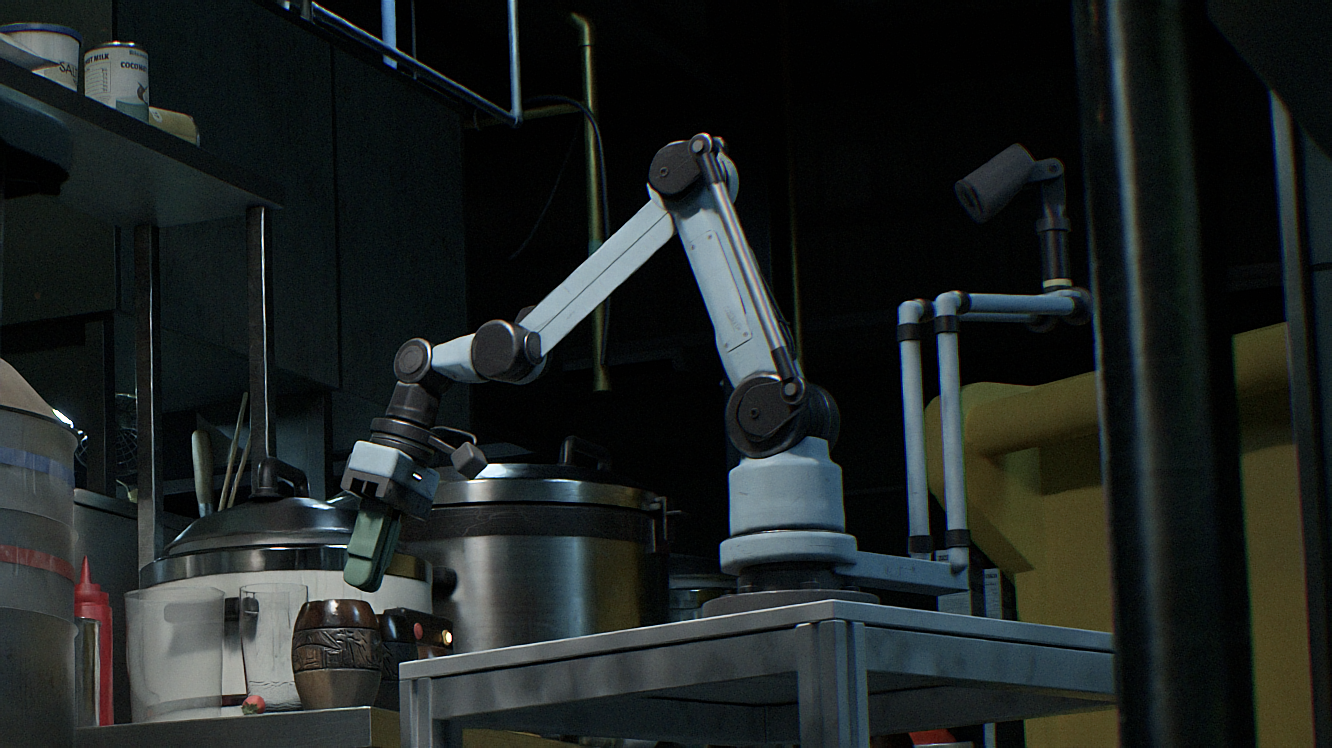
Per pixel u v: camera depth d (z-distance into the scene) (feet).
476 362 10.514
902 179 34.990
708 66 25.350
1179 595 2.869
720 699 10.532
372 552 10.640
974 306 10.248
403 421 10.678
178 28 14.863
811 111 35.592
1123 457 2.915
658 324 36.238
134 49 12.862
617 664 9.208
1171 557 2.876
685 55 24.962
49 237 14.390
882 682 10.133
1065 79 34.196
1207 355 2.900
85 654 11.201
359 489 10.672
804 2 31.660
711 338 32.081
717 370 35.682
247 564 12.136
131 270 14.328
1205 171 2.927
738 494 9.768
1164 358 2.897
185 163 12.896
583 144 36.900
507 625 13.280
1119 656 2.914
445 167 17.198
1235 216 33.225
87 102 12.288
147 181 13.138
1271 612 12.660
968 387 13.683
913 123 34.991
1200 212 2.919
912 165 34.950
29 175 4.851
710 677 8.945
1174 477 2.883
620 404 36.206
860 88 32.495
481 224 37.426
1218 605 2.868
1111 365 2.932
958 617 8.972
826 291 35.353
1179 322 2.900
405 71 34.653
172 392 15.965
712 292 9.955
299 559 12.115
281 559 12.116
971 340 34.293
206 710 12.150
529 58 34.245
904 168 34.991
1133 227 2.923
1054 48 31.612
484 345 10.499
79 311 14.272
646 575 13.594
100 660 11.704
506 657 9.529
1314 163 4.711
